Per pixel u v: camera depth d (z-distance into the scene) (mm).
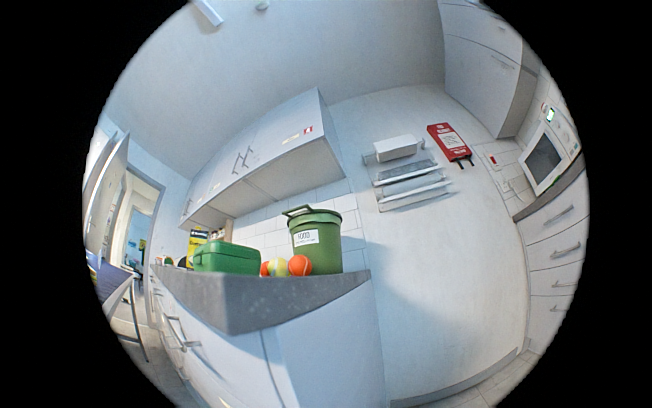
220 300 53
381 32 548
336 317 166
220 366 67
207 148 1304
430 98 874
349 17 432
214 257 205
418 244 574
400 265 570
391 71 912
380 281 574
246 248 279
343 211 754
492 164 509
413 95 949
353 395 102
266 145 700
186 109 742
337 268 437
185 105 697
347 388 103
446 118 749
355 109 1088
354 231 695
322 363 96
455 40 278
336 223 494
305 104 756
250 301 68
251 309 66
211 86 697
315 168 728
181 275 82
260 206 978
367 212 717
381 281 572
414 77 936
